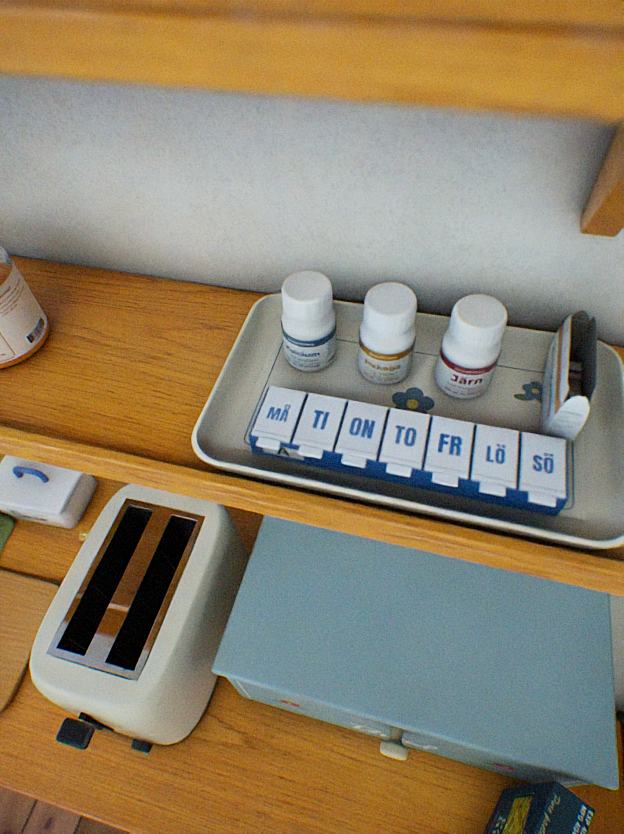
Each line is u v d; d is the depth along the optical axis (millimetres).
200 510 646
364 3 133
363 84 147
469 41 133
